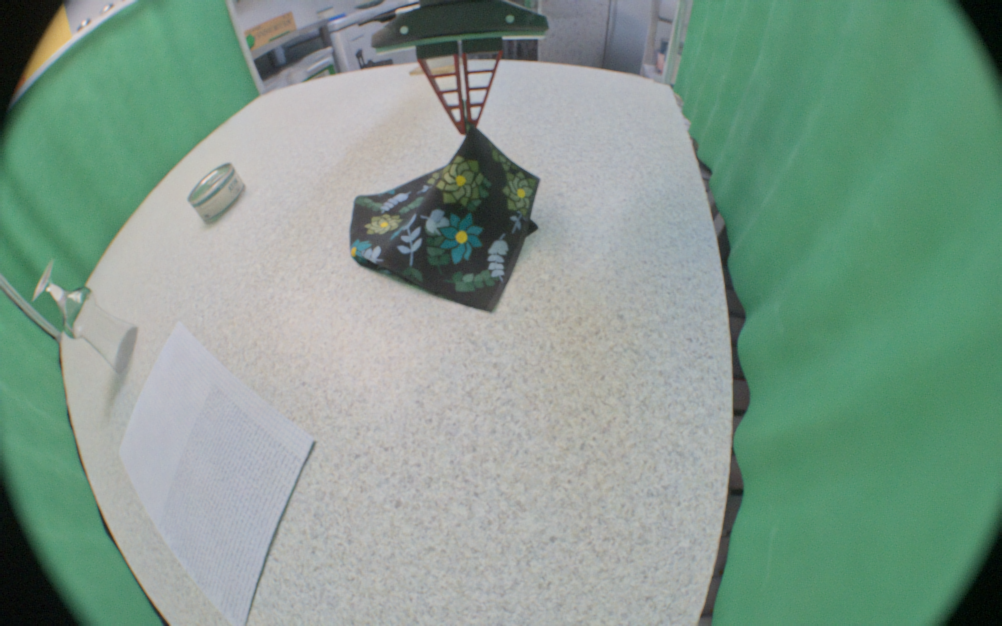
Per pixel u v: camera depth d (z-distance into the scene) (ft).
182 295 0.903
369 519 0.540
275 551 0.465
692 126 1.340
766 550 0.349
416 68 2.036
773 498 0.419
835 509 0.249
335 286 0.883
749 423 0.571
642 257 0.908
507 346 0.764
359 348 0.768
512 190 0.905
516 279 0.873
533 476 0.597
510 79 1.813
